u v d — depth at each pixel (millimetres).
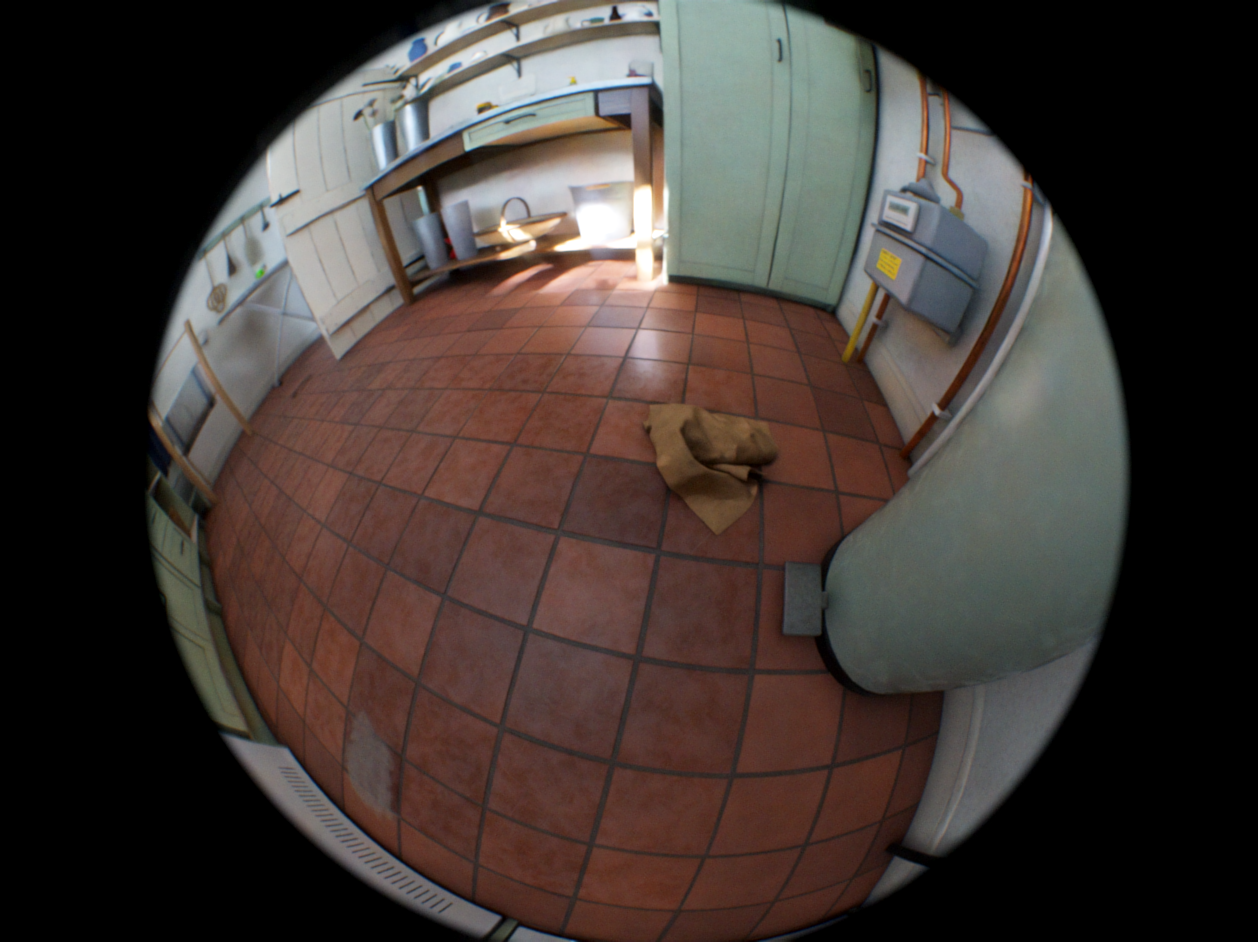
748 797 220
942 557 157
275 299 866
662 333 803
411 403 688
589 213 939
